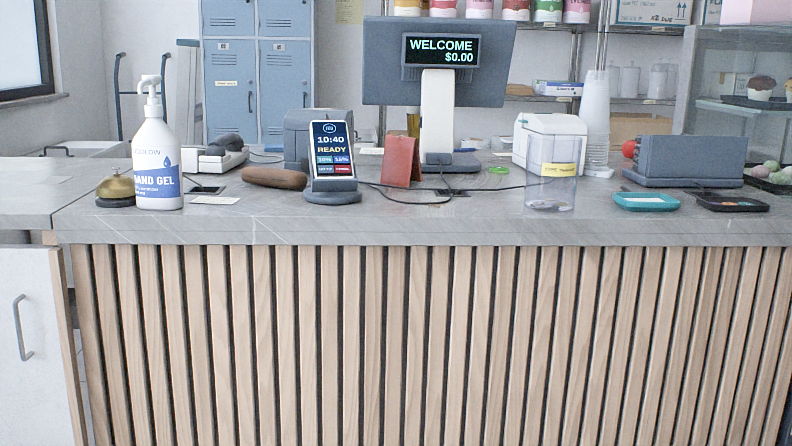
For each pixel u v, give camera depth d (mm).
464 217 1148
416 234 1150
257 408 1282
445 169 1531
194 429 1286
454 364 1268
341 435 1311
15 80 2870
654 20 3456
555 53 3887
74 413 1209
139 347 1216
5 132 2646
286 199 1246
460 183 1433
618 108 4003
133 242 1121
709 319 1279
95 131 3616
